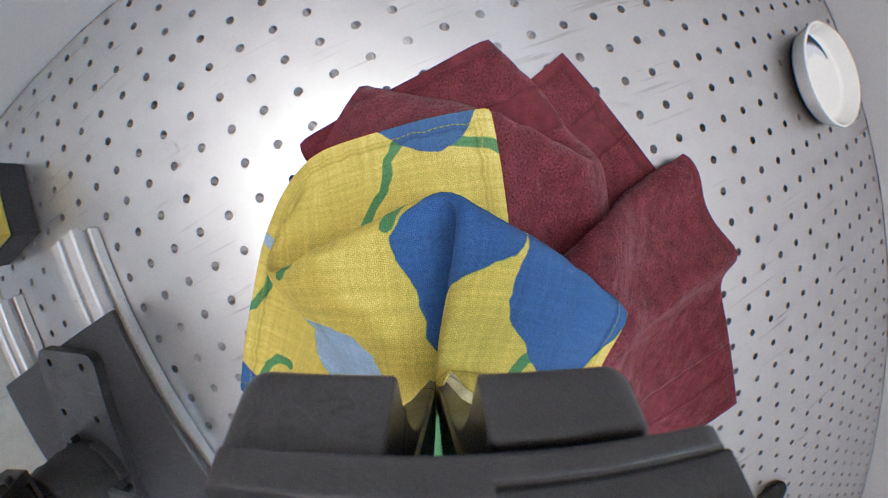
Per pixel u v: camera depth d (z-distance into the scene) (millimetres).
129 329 214
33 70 184
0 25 125
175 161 213
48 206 209
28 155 203
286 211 219
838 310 258
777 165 234
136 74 202
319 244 193
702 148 230
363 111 201
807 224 243
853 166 239
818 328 258
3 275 212
